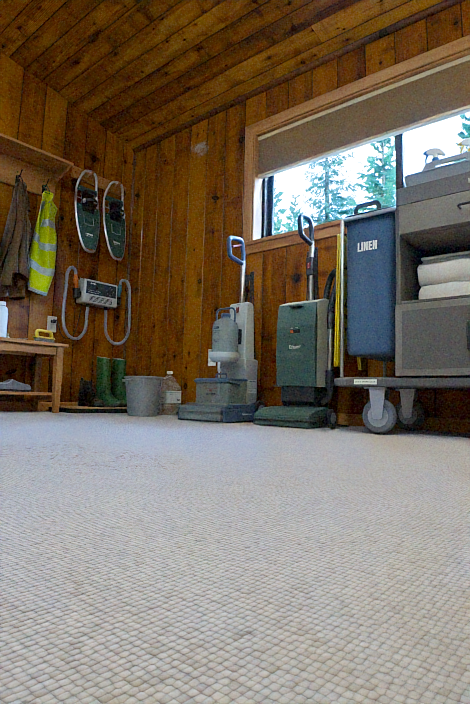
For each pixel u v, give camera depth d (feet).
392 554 1.461
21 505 1.949
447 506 2.140
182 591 1.149
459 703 0.727
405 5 8.079
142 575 1.243
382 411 6.450
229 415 8.255
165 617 1.009
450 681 0.787
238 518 1.861
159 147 12.648
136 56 10.104
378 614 1.045
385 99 8.631
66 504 1.999
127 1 8.835
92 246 11.738
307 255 8.640
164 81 10.690
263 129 10.331
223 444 4.663
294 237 9.538
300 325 7.976
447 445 5.074
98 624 0.966
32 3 9.136
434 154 6.768
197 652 0.871
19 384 10.057
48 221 10.653
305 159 9.667
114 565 1.308
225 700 0.730
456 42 7.712
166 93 11.045
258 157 10.539
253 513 1.948
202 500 2.164
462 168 5.957
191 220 11.591
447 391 7.453
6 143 9.969
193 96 11.013
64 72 10.839
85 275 12.011
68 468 2.935
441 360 5.804
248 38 9.260
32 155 10.488
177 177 12.068
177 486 2.476
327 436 5.943
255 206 10.387
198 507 2.026
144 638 0.916
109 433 5.522
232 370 9.247
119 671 0.800
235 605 1.079
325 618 1.022
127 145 13.145
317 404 7.861
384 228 6.611
